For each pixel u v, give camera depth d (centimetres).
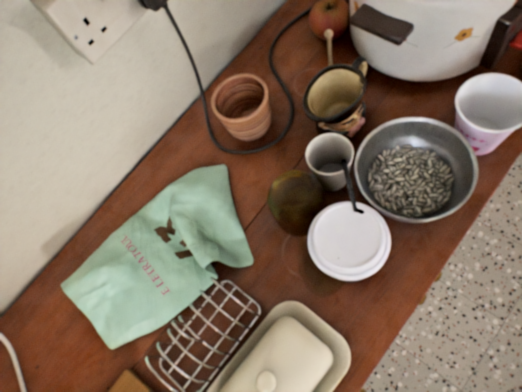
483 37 55.1
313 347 47.6
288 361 47.4
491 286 129.8
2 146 50.8
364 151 56.1
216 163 67.0
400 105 64.1
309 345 47.7
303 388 46.3
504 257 132.3
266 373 45.6
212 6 65.6
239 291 58.0
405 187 56.0
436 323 129.0
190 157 68.5
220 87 62.3
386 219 57.6
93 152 62.6
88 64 54.0
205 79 73.7
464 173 53.6
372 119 64.2
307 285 56.4
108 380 57.0
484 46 57.2
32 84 49.6
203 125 70.5
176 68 66.7
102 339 59.4
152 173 68.8
